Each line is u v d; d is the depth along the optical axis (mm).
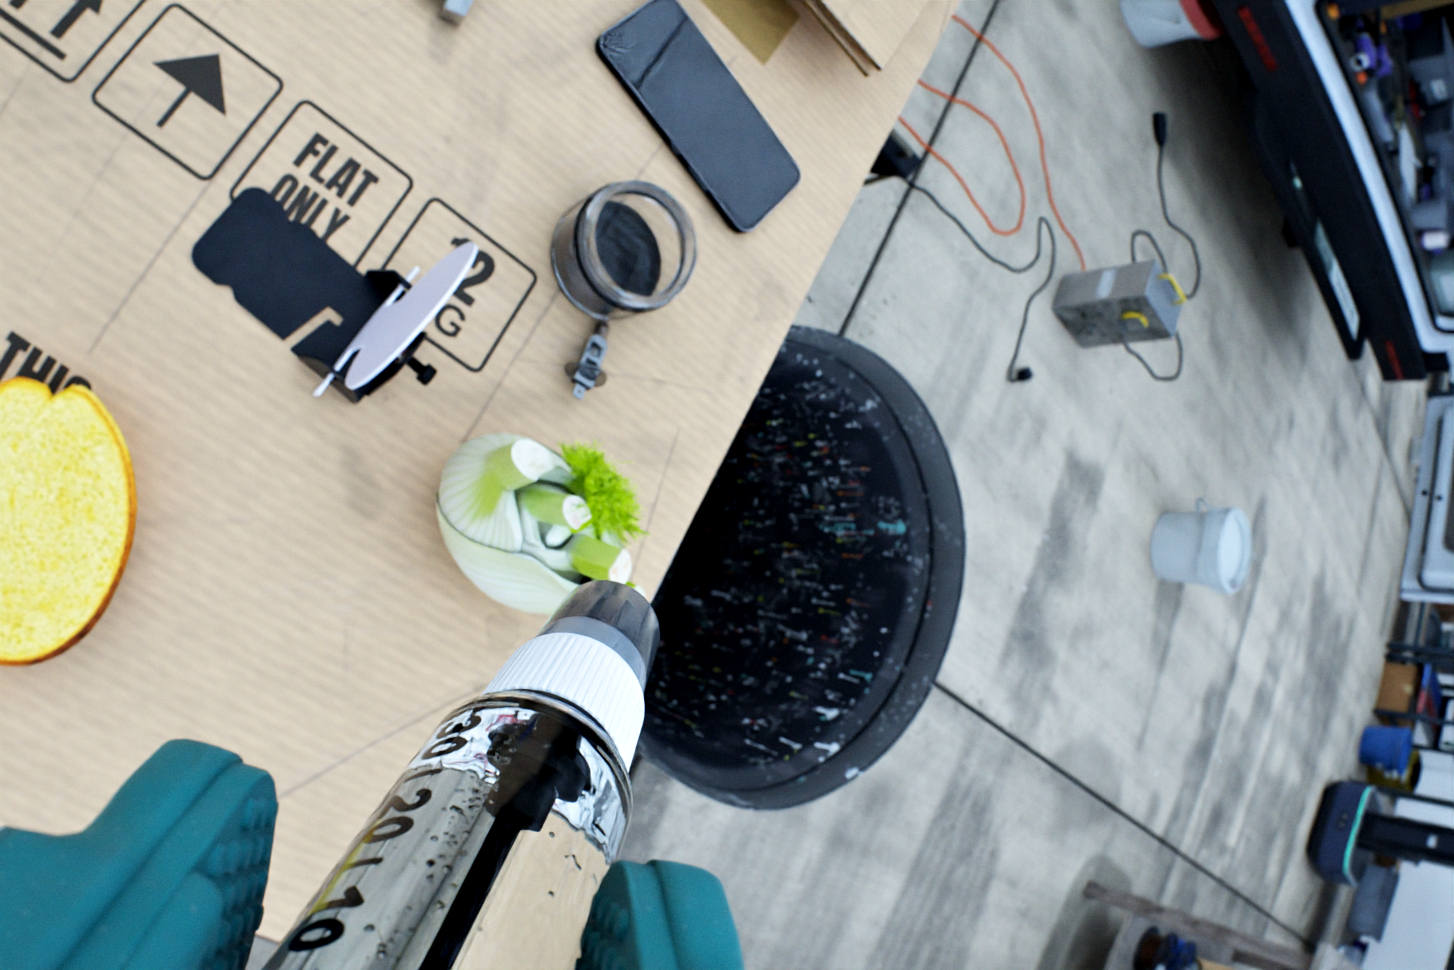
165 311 364
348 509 420
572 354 487
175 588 373
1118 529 2448
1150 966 2341
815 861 1822
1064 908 2417
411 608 441
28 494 313
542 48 464
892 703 1105
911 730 1969
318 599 413
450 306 445
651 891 75
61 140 328
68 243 335
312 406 408
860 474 1185
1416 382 4711
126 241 351
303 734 410
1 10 302
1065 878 2404
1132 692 2550
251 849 70
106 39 334
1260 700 3200
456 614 455
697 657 1381
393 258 426
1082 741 2397
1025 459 2169
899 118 1873
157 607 368
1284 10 2025
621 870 79
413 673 442
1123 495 2458
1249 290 3001
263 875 78
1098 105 2365
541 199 471
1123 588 2481
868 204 1831
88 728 349
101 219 343
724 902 77
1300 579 3405
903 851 1980
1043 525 2225
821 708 1133
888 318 1873
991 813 2166
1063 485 2272
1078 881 2450
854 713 1103
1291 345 3273
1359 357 2816
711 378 540
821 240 586
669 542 528
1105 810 2507
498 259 459
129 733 360
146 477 364
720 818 1674
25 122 317
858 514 1217
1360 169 2391
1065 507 2281
